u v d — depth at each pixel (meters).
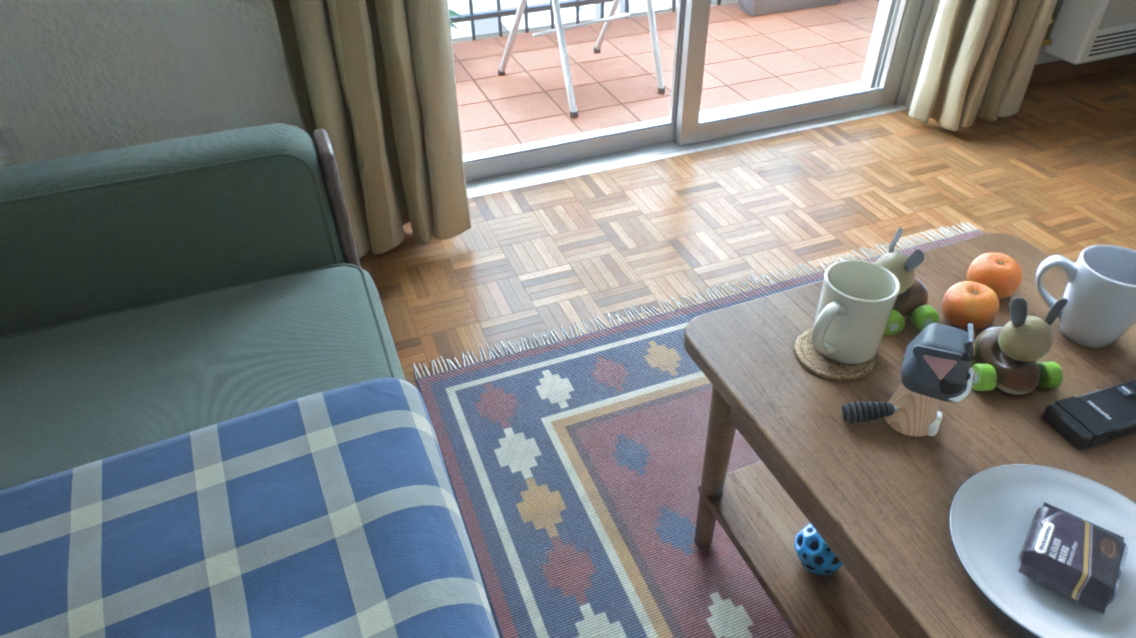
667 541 1.175
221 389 0.849
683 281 1.715
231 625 0.629
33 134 1.554
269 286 1.006
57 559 0.669
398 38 1.498
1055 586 0.630
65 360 0.900
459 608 0.635
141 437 0.798
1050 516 0.668
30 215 0.903
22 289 0.948
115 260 0.967
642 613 1.082
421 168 1.702
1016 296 0.967
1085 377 0.850
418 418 0.825
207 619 0.633
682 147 2.225
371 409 0.809
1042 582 0.633
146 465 0.748
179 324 0.945
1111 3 2.240
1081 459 0.759
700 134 2.230
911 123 2.342
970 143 2.231
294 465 0.749
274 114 1.708
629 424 1.368
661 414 1.386
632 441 1.336
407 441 0.781
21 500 0.717
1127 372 0.856
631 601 1.097
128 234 0.954
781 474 0.875
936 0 2.236
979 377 0.821
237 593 0.650
